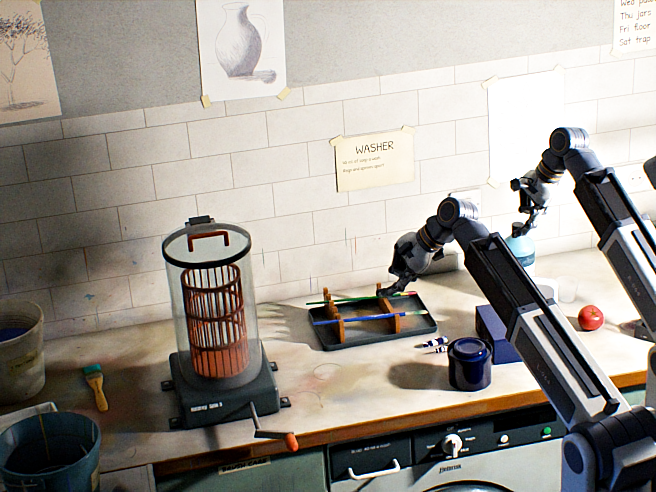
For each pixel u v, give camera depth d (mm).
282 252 3248
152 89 2968
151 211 3108
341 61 3050
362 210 3249
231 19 2936
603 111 3290
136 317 3231
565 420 2183
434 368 2965
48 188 3016
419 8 3038
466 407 2830
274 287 3289
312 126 3109
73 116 2951
